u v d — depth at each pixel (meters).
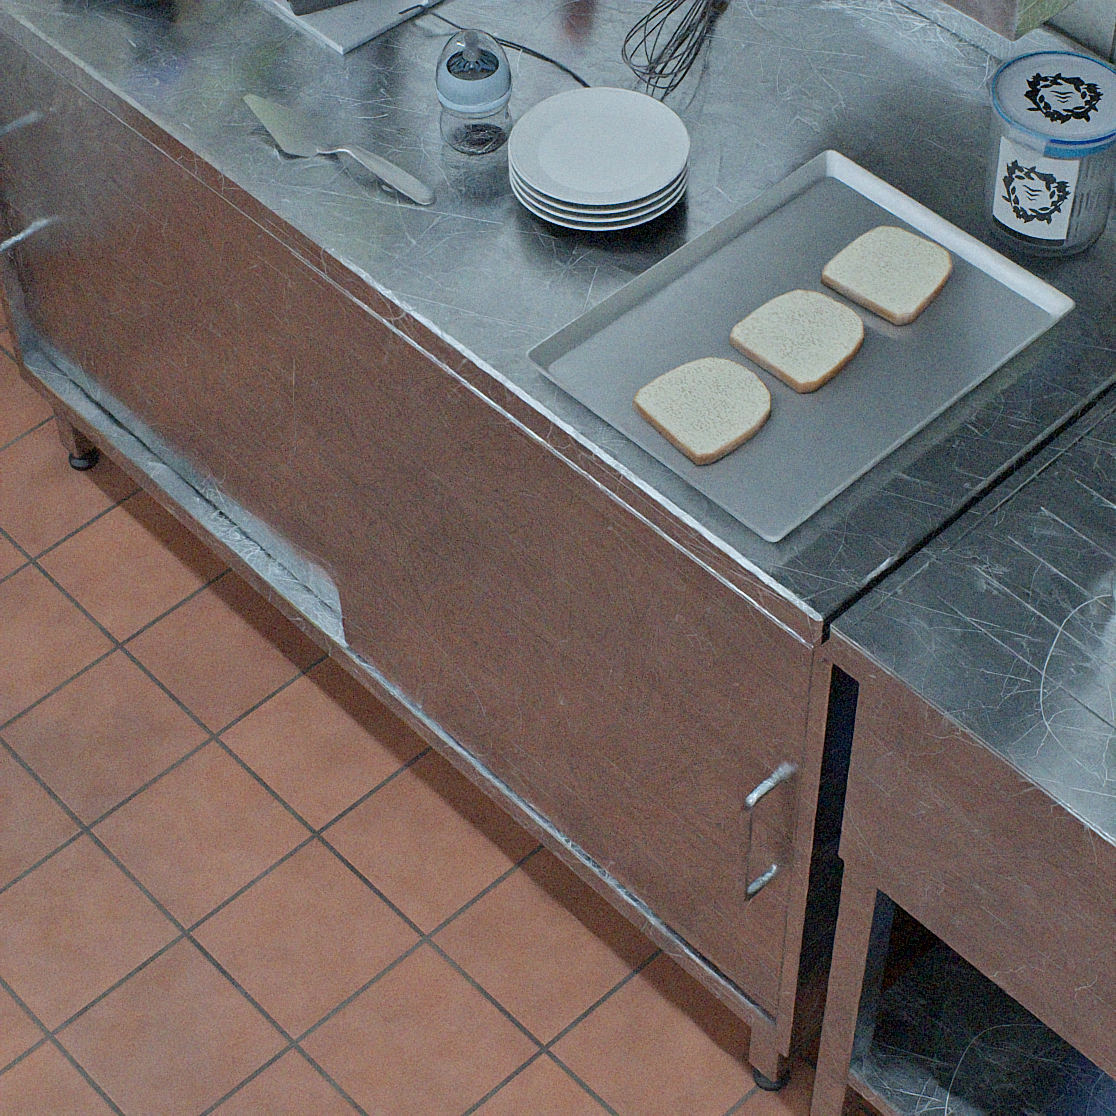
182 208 2.474
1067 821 1.743
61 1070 2.591
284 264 2.358
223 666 2.968
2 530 3.128
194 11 2.412
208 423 2.747
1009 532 1.914
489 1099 2.560
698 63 2.331
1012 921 1.922
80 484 3.180
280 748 2.881
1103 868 1.740
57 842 2.795
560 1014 2.629
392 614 2.577
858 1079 2.346
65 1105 2.562
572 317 2.092
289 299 2.393
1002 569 1.888
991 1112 2.313
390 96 2.307
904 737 1.896
